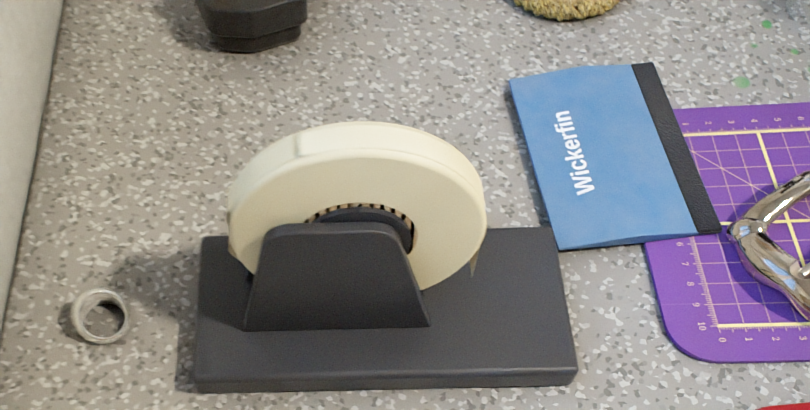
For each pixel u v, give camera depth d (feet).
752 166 1.217
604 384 1.064
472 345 1.043
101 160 1.262
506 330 1.053
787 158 1.222
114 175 1.248
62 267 1.169
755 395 1.053
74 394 1.072
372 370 1.029
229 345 1.051
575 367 1.027
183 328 1.117
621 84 1.284
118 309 1.134
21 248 1.187
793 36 1.350
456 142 1.266
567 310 1.069
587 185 1.188
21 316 1.131
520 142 1.262
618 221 1.155
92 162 1.261
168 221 1.205
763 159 1.222
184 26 1.399
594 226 1.156
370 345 1.046
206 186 1.235
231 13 1.281
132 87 1.334
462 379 1.036
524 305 1.070
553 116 1.257
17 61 1.228
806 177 1.145
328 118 1.295
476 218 0.888
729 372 1.069
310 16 1.405
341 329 1.059
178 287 1.149
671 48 1.347
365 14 1.405
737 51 1.339
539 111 1.265
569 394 1.058
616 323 1.107
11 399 1.071
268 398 1.064
